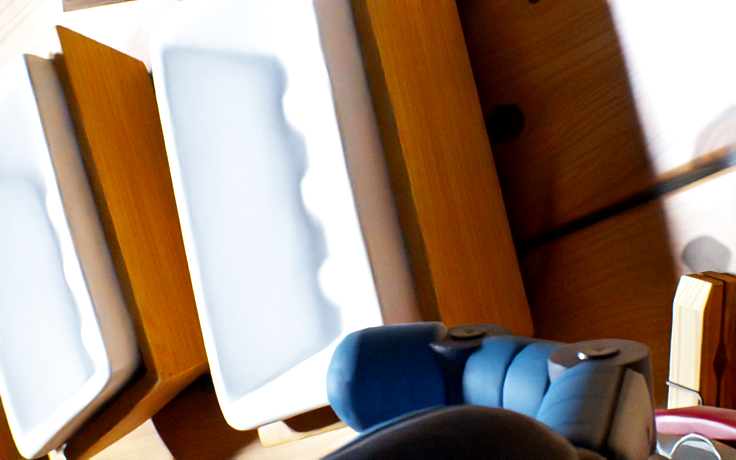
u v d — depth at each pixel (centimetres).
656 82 41.7
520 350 23.7
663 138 41.7
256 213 50.4
